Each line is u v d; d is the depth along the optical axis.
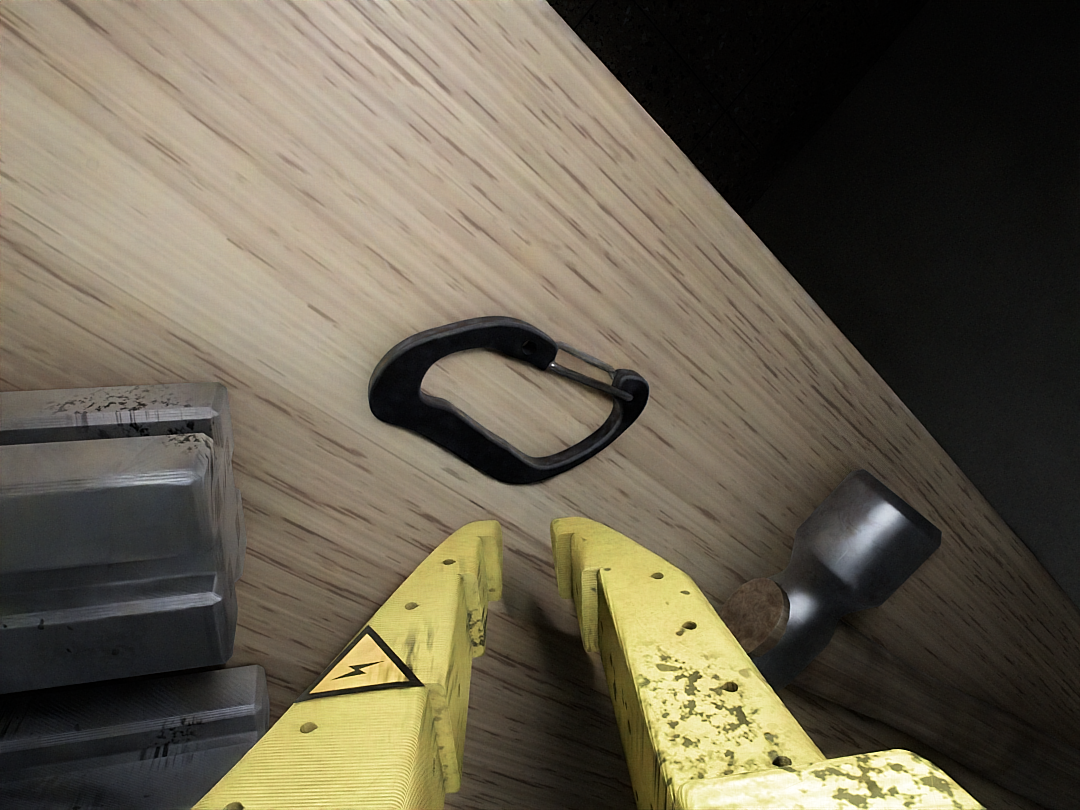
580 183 0.148
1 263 0.123
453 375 0.158
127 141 0.121
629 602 0.083
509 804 0.224
